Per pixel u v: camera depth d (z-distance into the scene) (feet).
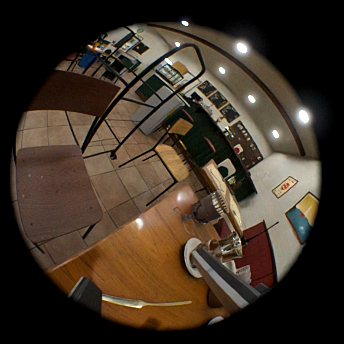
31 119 1.904
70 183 1.431
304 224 2.076
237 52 4.444
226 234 4.804
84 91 1.110
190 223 1.299
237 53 4.580
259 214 5.699
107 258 0.522
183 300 0.613
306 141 4.028
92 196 1.638
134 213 3.984
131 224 0.780
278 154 10.670
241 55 4.439
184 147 9.814
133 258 0.636
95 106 1.428
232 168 4.340
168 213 1.125
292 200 3.887
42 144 2.270
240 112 13.940
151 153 6.853
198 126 9.524
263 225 4.361
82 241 2.228
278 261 2.042
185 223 1.233
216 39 4.520
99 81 1.131
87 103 1.299
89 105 1.348
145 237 0.799
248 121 13.746
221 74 11.525
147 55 14.693
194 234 1.242
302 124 3.654
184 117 9.819
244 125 13.788
